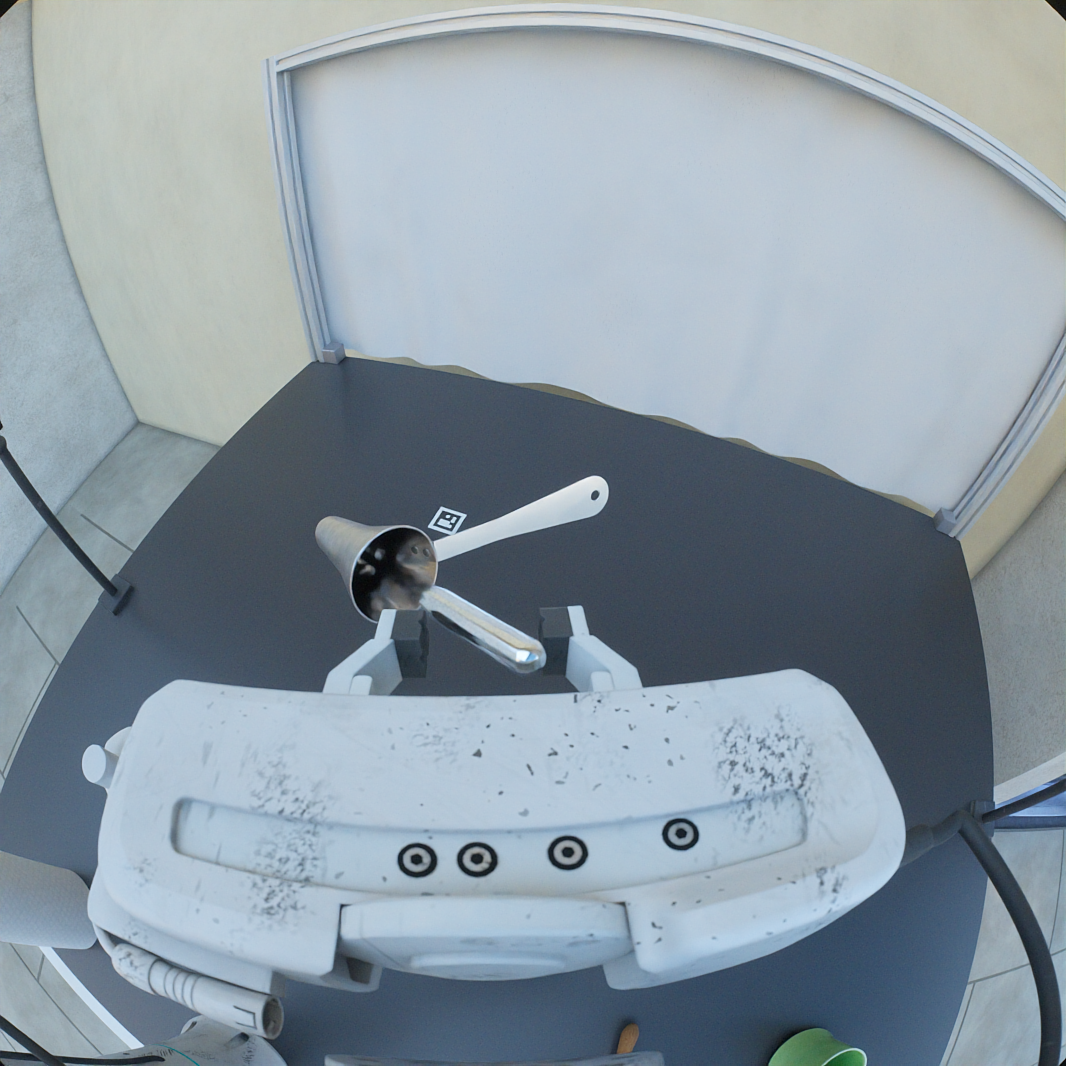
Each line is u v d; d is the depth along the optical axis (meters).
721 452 0.842
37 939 0.168
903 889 0.366
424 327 0.910
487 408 0.890
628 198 0.601
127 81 0.558
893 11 0.226
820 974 0.317
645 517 0.736
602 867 0.080
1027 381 0.484
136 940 0.052
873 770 0.085
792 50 0.301
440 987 0.337
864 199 0.447
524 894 0.075
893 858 0.062
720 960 0.063
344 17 0.502
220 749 0.093
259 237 1.023
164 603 0.600
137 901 0.054
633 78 0.443
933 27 0.205
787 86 0.369
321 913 0.064
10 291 0.962
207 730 0.097
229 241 1.050
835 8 0.284
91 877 0.321
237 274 1.143
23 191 0.748
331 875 0.074
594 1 0.433
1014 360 0.482
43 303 1.183
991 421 0.583
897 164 0.381
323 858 0.077
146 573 0.630
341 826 0.084
